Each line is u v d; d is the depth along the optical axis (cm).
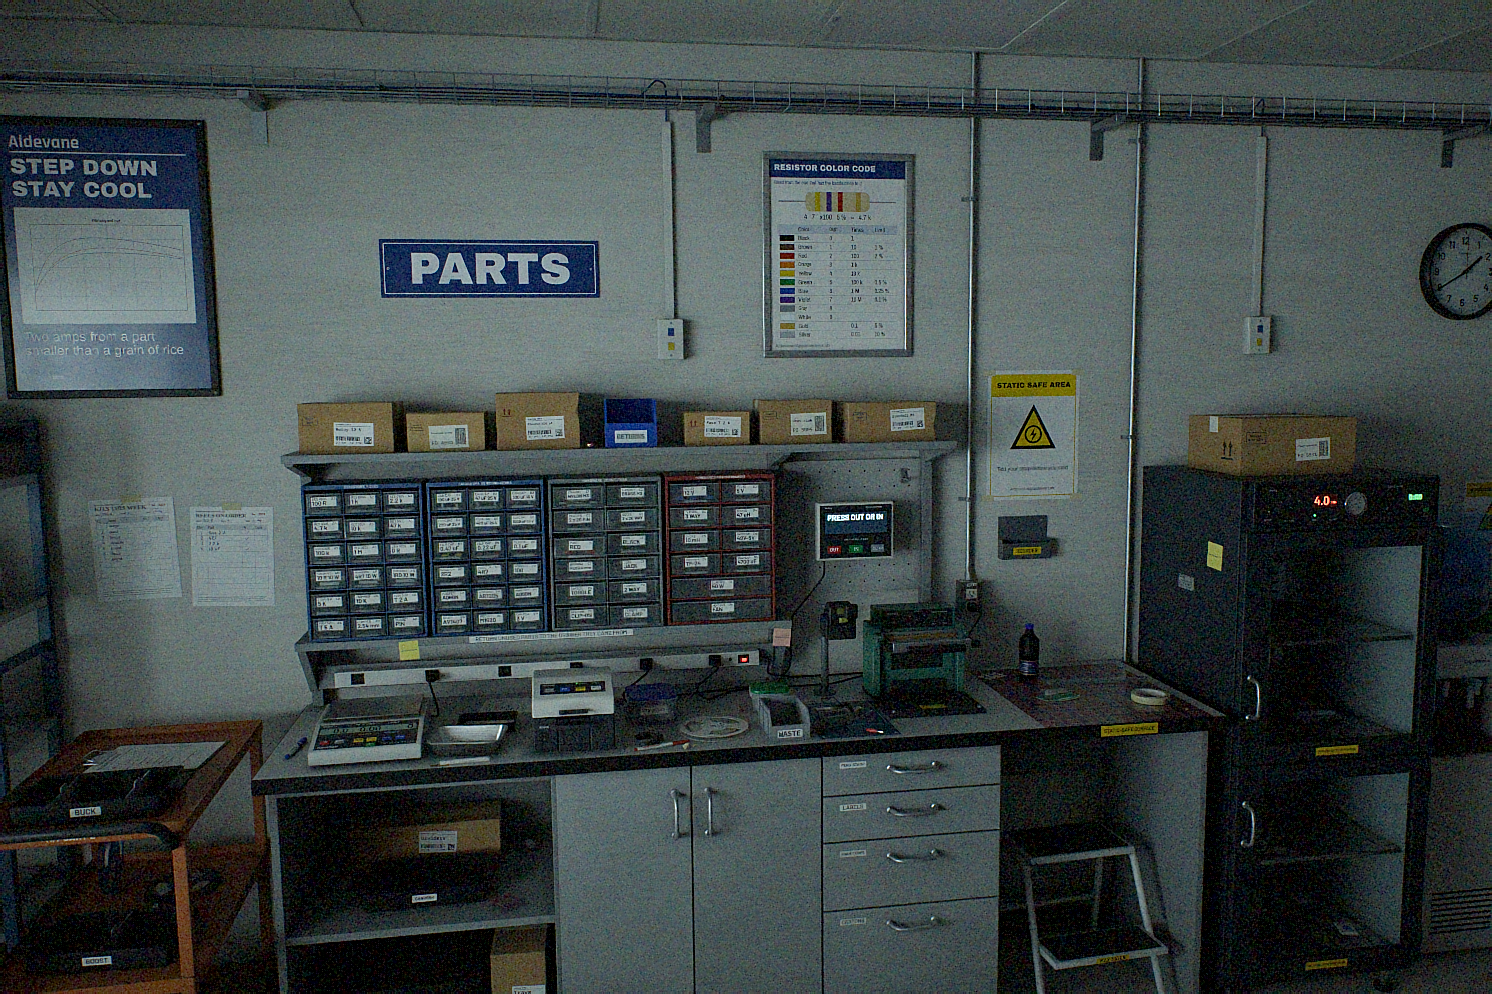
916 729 291.9
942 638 319.0
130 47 295.6
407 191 310.7
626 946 282.8
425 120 309.4
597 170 318.4
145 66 296.6
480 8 287.5
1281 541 301.7
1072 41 322.5
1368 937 334.7
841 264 332.3
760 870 286.5
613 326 323.8
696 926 285.3
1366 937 334.7
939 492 345.3
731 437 311.5
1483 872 347.7
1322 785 359.8
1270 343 358.1
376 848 307.6
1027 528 351.0
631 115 318.3
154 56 296.7
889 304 336.0
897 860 288.6
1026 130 337.5
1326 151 354.1
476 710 312.4
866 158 329.3
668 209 321.2
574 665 317.2
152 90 297.5
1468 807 344.2
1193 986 313.5
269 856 324.1
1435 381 369.2
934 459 334.2
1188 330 353.0
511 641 306.4
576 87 301.4
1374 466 368.9
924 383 340.8
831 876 289.8
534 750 275.2
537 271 318.3
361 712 283.8
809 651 344.0
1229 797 311.0
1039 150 338.9
